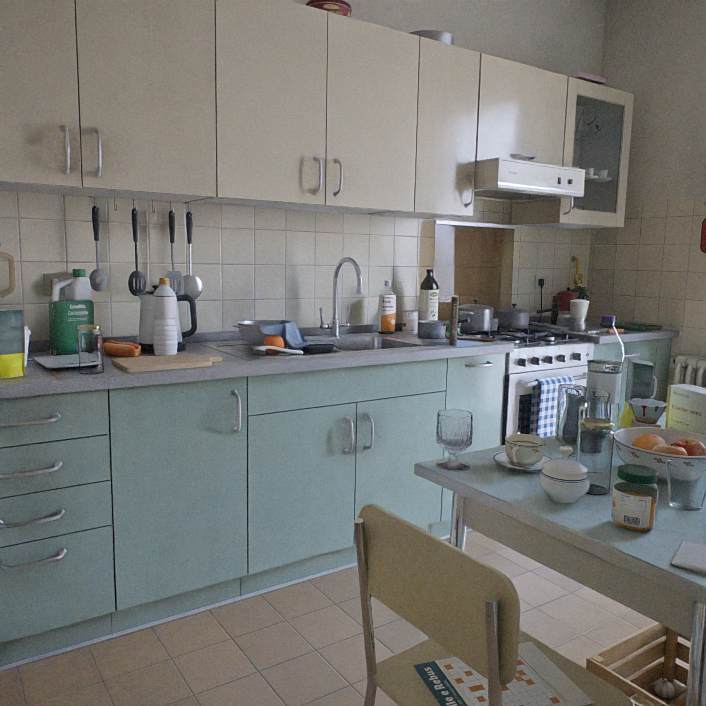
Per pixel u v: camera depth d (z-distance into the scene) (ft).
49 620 6.301
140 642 6.811
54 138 6.513
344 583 8.137
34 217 7.500
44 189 7.030
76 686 6.099
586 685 3.930
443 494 9.084
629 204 12.423
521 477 4.518
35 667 6.365
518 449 4.588
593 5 12.365
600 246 13.006
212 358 7.125
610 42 12.557
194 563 7.085
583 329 11.077
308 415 7.661
